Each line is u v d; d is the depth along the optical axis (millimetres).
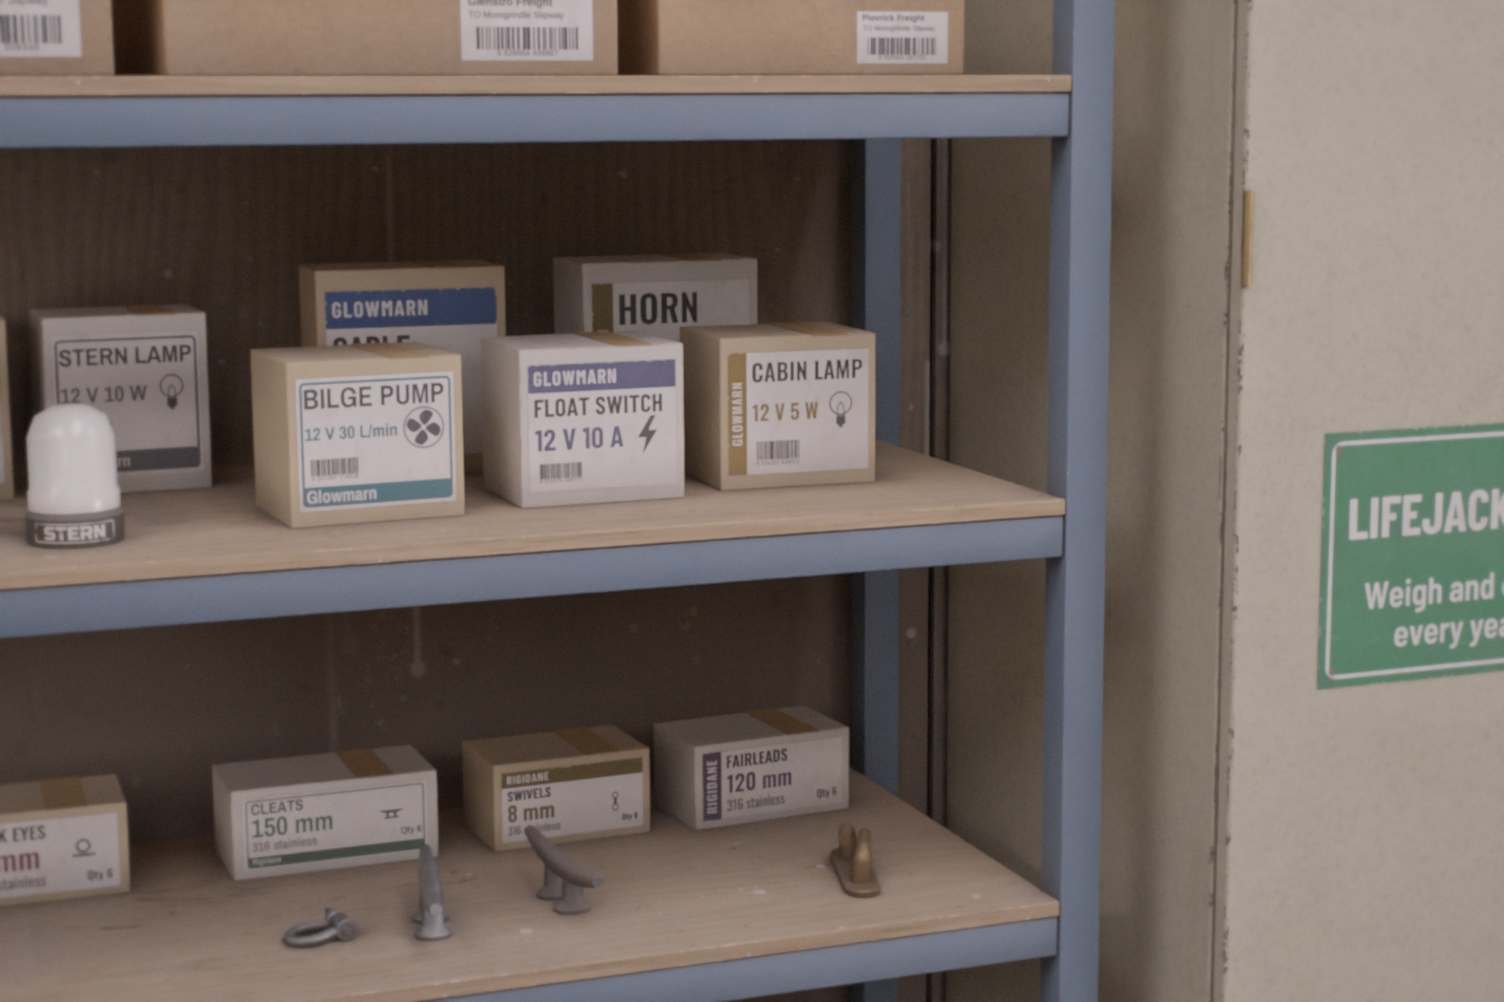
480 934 1865
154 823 2130
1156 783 1995
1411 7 1849
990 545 1871
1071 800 1926
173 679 2117
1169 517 1950
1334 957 1950
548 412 1849
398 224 2129
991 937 1921
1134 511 2002
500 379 1887
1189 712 1939
